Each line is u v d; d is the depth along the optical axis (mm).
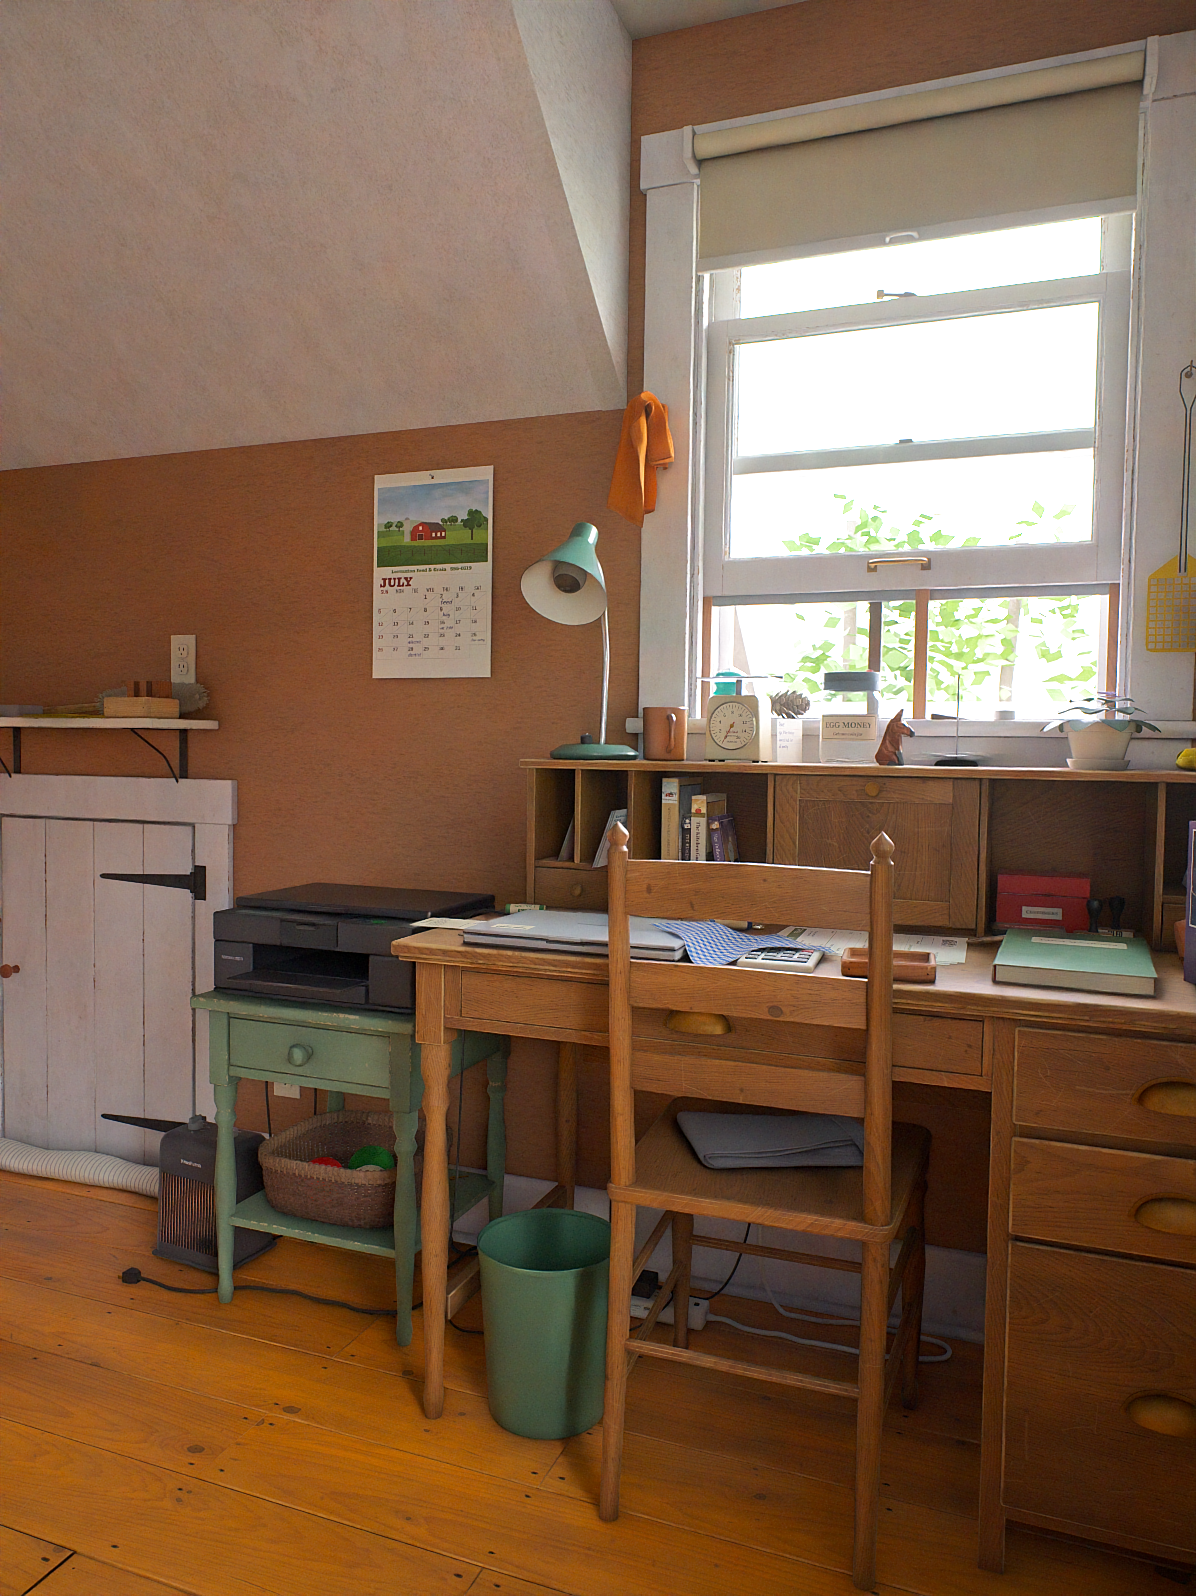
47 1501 1555
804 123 1986
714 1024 1536
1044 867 1930
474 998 1692
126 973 2697
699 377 2153
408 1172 1951
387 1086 1952
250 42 1834
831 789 1866
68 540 2735
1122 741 1747
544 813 2104
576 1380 1705
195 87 1916
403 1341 1964
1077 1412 1392
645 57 2166
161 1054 2667
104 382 2492
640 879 1480
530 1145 2342
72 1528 1503
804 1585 1419
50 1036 2793
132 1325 2023
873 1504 1416
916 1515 1551
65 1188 2632
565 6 1878
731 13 2091
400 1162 1951
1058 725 1902
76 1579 1413
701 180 2096
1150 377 1856
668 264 2146
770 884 1408
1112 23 1873
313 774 2503
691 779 2065
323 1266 2261
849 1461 1667
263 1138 2292
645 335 2168
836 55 2037
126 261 2227
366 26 1770
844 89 2034
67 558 2739
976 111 1923
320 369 2318
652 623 2185
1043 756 1937
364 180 1972
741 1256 2168
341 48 1806
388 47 1787
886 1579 1431
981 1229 2021
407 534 2384
